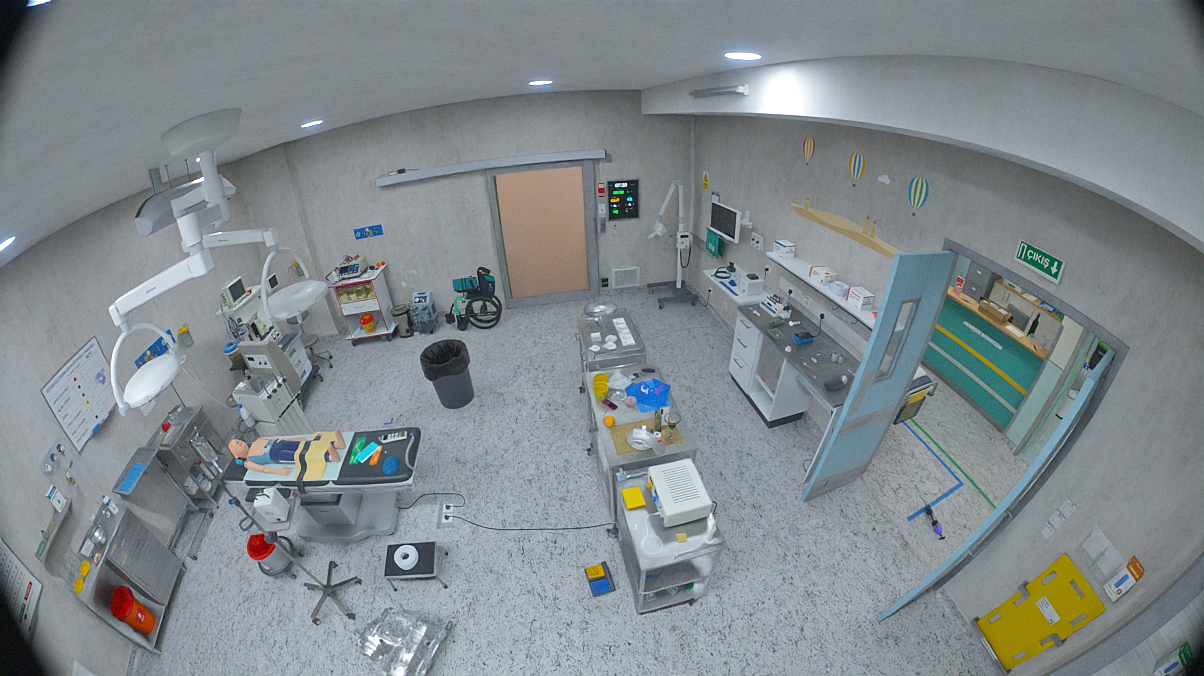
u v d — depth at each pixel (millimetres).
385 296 4953
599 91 4511
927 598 1747
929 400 3531
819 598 1981
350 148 4066
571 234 5389
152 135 749
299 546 2199
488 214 5019
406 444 2322
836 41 1188
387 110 3467
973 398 3290
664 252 5906
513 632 1917
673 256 5974
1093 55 284
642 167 5164
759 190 3788
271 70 859
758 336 3384
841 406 2419
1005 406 2833
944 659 1314
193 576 1576
